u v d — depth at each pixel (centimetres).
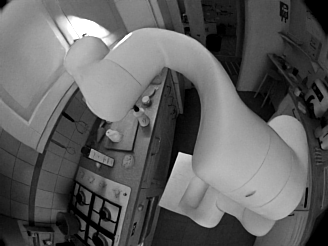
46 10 13.2
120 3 51.8
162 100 95.6
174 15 96.0
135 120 76.5
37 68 23.5
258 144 5.4
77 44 11.1
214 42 236.9
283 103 63.3
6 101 13.0
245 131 5.8
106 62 10.6
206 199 27.1
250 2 39.6
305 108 33.1
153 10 58.3
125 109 13.1
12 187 17.8
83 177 65.7
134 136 69.9
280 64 67.2
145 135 70.6
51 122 34.4
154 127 74.1
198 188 35.0
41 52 22.6
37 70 23.8
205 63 8.7
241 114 6.3
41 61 24.3
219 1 207.7
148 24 69.9
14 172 22.8
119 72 10.7
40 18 13.1
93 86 10.4
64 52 33.8
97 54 11.8
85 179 64.5
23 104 20.7
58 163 57.4
